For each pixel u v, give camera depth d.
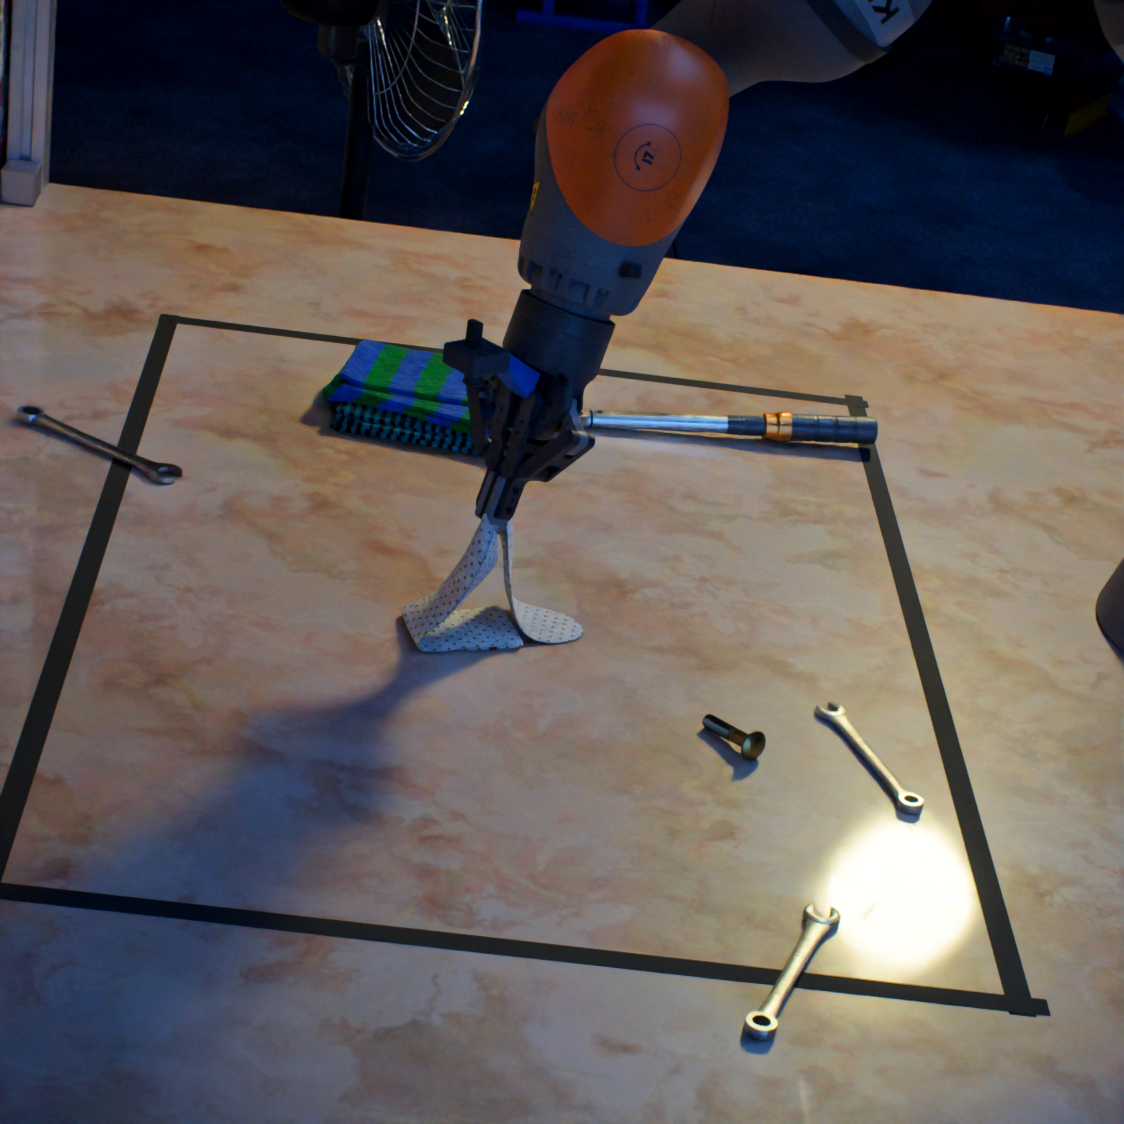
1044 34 6.857
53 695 1.822
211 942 1.587
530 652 1.971
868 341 2.660
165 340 2.417
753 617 2.072
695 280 2.754
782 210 5.609
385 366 2.350
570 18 6.701
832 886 1.736
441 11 3.043
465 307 2.595
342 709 1.858
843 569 2.173
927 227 5.637
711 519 2.227
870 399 2.520
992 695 2.008
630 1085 1.517
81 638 1.899
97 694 1.831
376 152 5.594
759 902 1.707
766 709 1.941
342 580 2.035
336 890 1.655
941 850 1.795
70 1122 1.422
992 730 1.958
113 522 2.072
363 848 1.702
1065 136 6.414
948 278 5.355
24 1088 1.442
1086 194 6.009
